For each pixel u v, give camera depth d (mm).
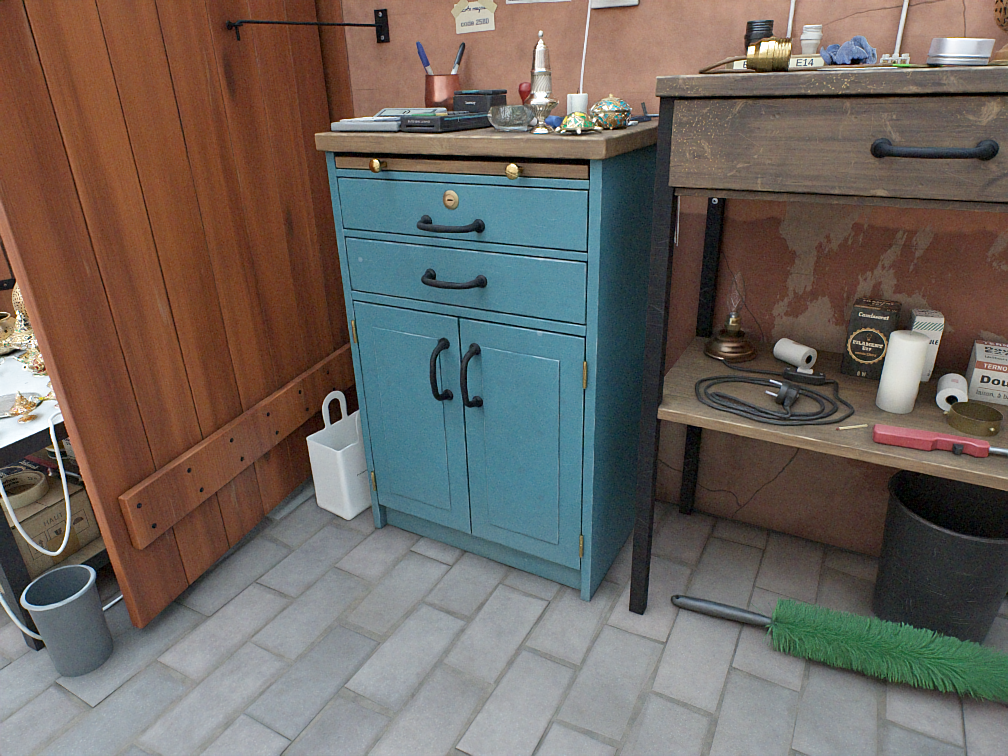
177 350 1123
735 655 1063
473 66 1290
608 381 1053
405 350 1161
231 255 1221
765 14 1028
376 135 1014
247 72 1210
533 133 935
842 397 997
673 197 861
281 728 963
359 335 1206
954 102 683
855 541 1272
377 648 1098
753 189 806
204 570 1241
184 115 1085
